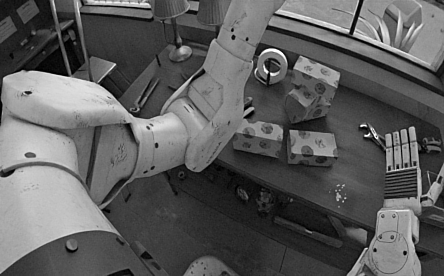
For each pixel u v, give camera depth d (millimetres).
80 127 164
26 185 84
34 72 165
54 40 1408
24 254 60
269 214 1182
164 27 1088
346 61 805
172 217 1405
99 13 1297
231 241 1308
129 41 1408
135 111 760
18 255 58
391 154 398
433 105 691
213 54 346
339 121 724
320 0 3501
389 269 252
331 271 1158
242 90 384
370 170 605
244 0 298
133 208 1442
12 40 1312
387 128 697
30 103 125
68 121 150
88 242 80
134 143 268
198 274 876
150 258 121
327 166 622
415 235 270
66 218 86
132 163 269
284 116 745
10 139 102
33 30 1445
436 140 633
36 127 129
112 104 215
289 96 676
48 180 97
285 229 1128
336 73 631
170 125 343
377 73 761
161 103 806
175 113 376
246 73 362
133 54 1494
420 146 631
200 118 372
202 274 876
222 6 687
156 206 1452
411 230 267
